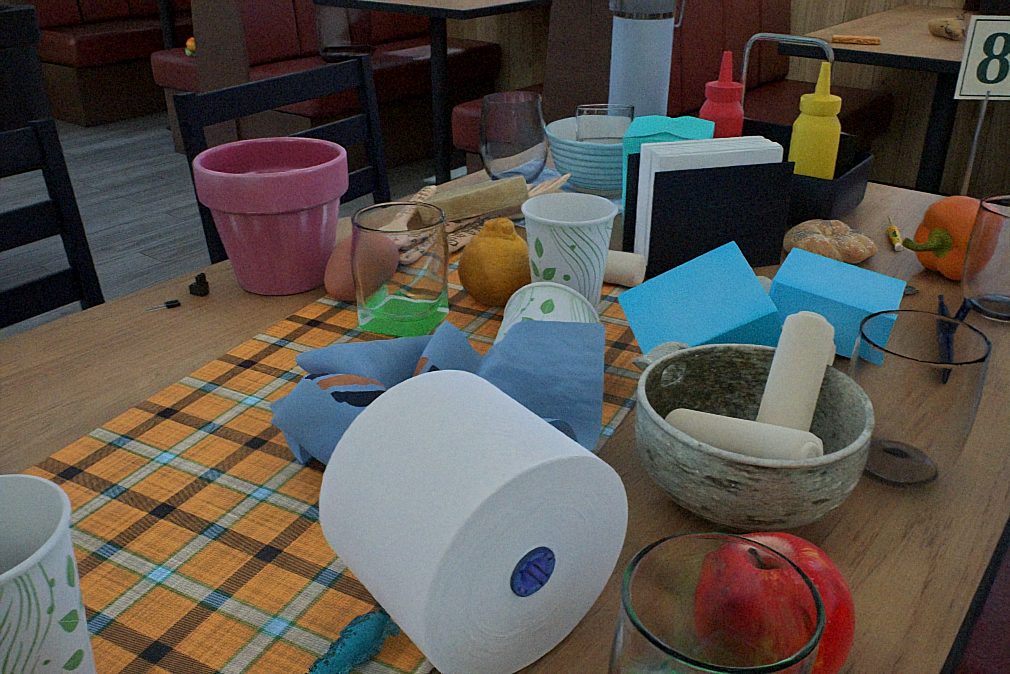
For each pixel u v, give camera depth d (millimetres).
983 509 562
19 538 417
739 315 645
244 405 673
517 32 4107
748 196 881
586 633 470
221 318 813
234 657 452
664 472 514
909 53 2123
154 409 668
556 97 2678
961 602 489
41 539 417
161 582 501
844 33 2412
